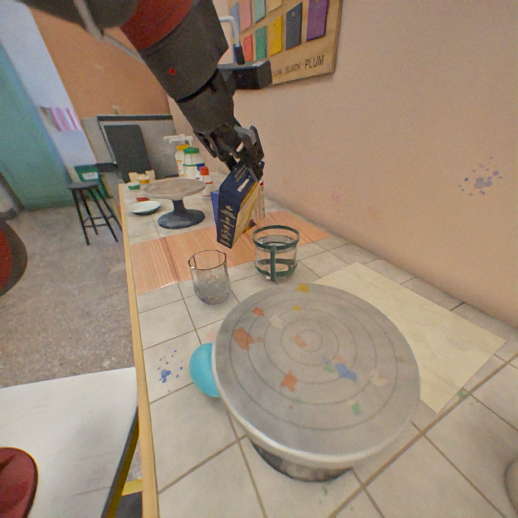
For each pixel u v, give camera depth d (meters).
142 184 1.328
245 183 0.431
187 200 1.076
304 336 0.260
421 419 0.303
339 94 0.598
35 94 3.569
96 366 1.405
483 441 0.285
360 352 0.241
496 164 0.386
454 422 0.301
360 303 0.301
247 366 0.231
